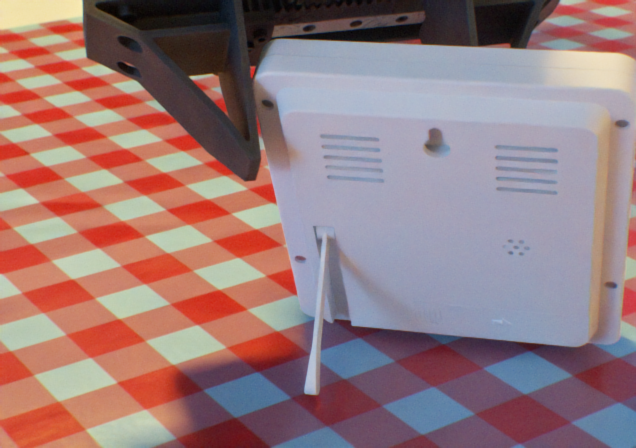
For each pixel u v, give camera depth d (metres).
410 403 0.371
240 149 0.342
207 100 0.340
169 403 0.374
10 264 0.465
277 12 0.386
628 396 0.372
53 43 0.744
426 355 0.397
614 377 0.382
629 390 0.375
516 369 0.388
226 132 0.341
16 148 0.580
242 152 0.342
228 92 0.367
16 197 0.525
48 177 0.545
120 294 0.441
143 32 0.345
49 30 0.772
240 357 0.398
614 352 0.396
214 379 0.386
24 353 0.404
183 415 0.368
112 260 0.467
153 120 0.612
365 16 0.405
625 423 0.359
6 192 0.530
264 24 0.382
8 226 0.498
